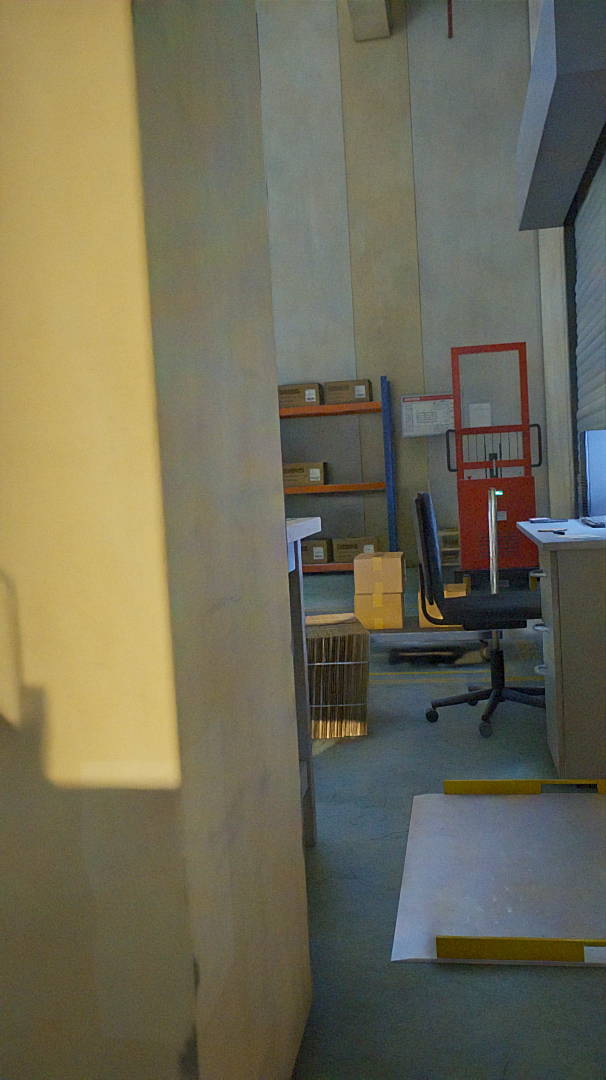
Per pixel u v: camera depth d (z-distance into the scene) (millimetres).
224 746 1215
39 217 1013
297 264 10402
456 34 9983
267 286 1650
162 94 1080
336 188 10283
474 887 2204
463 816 2668
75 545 1029
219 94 1359
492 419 10163
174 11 1146
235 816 1254
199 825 1088
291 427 10522
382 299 10275
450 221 10109
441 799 2820
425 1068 1551
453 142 10055
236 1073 1197
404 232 10194
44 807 1053
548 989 1767
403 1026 1674
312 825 2520
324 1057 1597
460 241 10105
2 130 1014
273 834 1484
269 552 1558
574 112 4748
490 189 10022
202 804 1104
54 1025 1068
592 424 6245
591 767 2845
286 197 10377
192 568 1109
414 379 10271
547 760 3168
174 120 1123
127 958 1048
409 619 5370
